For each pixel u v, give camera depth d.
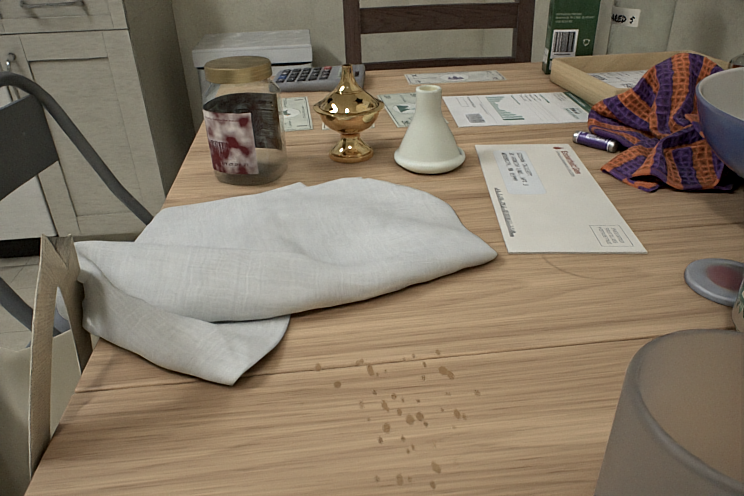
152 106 1.761
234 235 0.441
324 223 0.470
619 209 0.508
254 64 0.536
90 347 0.398
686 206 0.510
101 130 1.717
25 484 0.585
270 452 0.286
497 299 0.394
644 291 0.398
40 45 1.580
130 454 0.287
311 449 0.287
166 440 0.294
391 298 0.399
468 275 0.421
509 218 0.494
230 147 0.552
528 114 0.752
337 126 0.596
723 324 0.364
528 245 0.453
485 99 0.819
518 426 0.296
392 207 0.497
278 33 2.074
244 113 0.533
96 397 0.322
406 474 0.272
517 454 0.281
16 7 1.536
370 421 0.302
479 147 0.647
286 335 0.366
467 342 0.355
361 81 0.876
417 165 0.578
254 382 0.329
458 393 0.318
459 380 0.327
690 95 0.609
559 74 0.864
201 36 2.185
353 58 1.232
